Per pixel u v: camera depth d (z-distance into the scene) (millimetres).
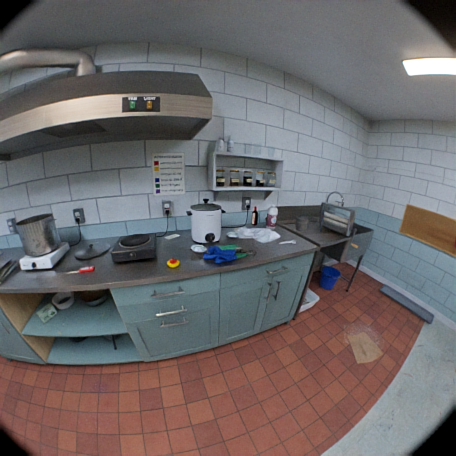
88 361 835
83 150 899
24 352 588
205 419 678
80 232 1020
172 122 823
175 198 1259
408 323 1094
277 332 1350
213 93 1056
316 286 1955
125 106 513
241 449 490
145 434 530
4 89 401
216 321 1013
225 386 904
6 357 512
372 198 1963
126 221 1186
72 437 329
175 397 805
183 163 1180
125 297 734
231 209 1457
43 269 668
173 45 812
